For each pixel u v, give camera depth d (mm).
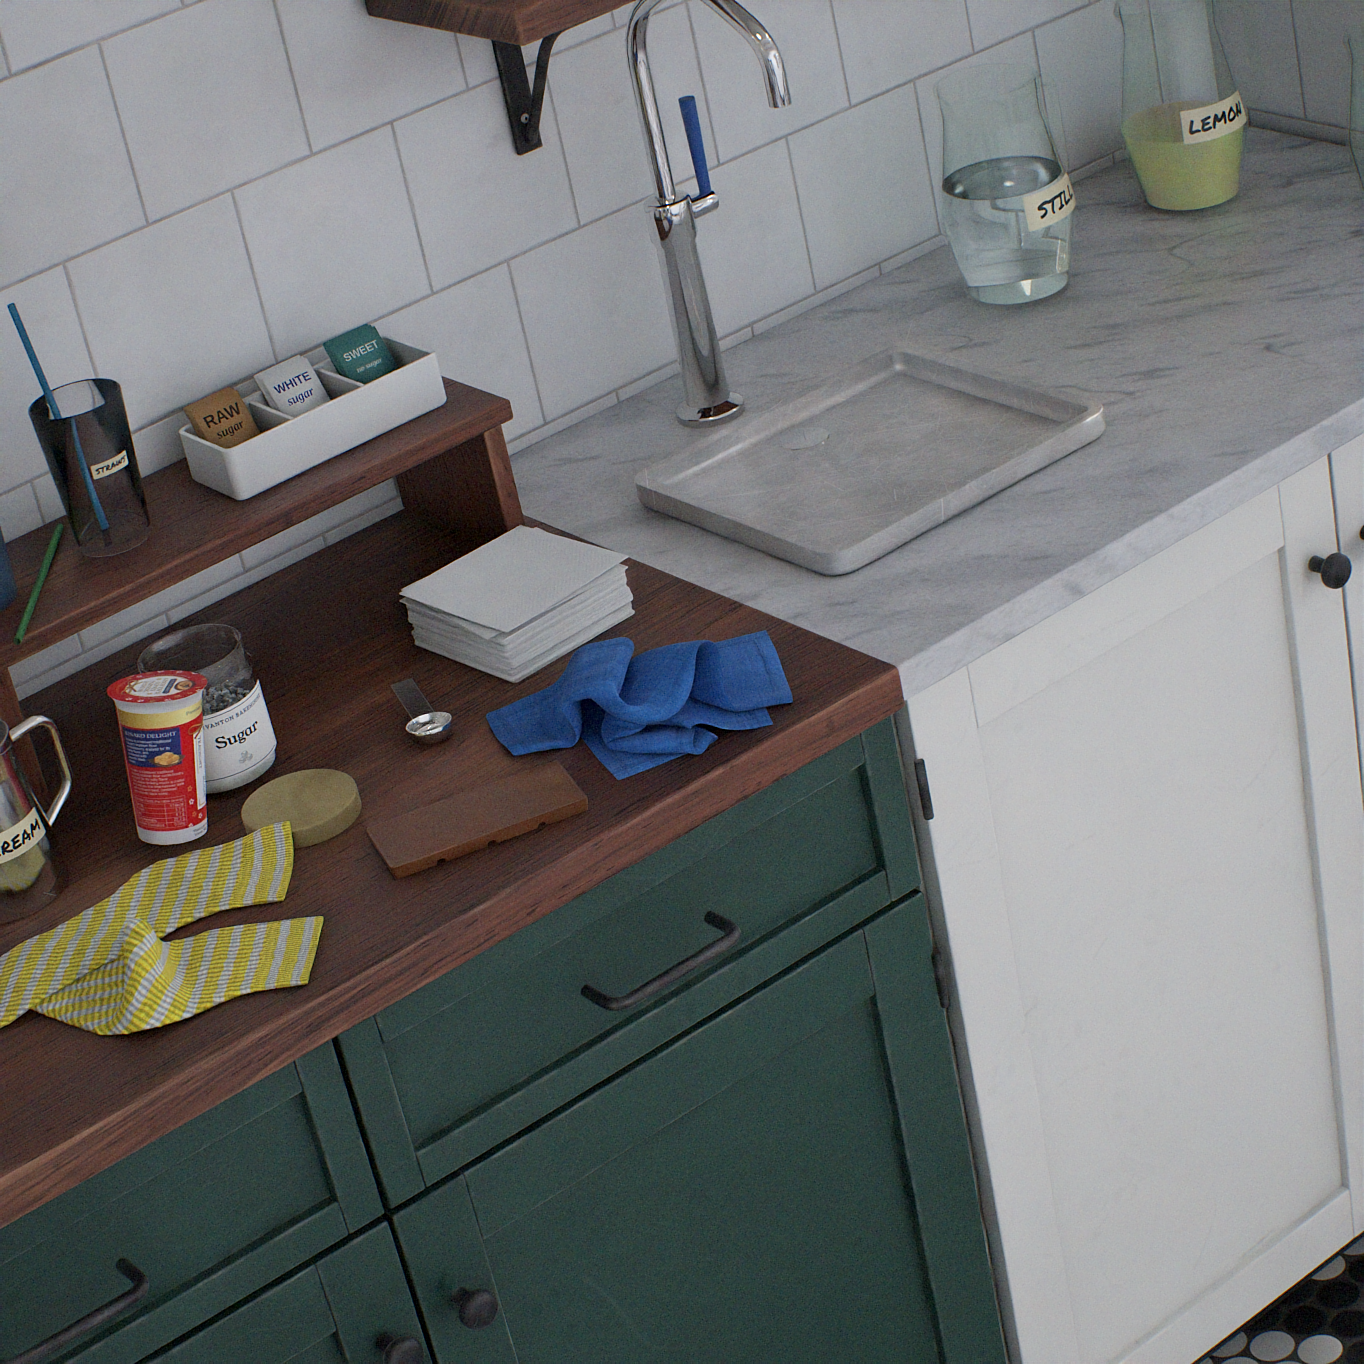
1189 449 2468
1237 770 2555
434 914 2078
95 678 2483
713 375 2669
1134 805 2488
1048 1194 2545
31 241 2373
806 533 2452
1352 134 2995
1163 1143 2636
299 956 2056
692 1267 2329
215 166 2453
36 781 2320
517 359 2687
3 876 2156
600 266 2712
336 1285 2110
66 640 2493
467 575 2409
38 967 2097
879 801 2296
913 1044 2392
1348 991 2722
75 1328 1938
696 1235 2322
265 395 2474
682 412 2690
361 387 2442
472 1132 2146
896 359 2689
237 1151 2039
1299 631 2539
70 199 2383
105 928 2132
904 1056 2390
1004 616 2303
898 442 2566
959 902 2379
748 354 2800
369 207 2552
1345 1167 2804
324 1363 2136
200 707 2196
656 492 2530
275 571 2597
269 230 2501
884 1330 2484
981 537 2402
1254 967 2644
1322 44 2971
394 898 2105
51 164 2365
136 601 2324
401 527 2620
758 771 2196
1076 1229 2597
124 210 2415
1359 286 2685
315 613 2508
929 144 2903
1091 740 2434
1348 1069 2756
